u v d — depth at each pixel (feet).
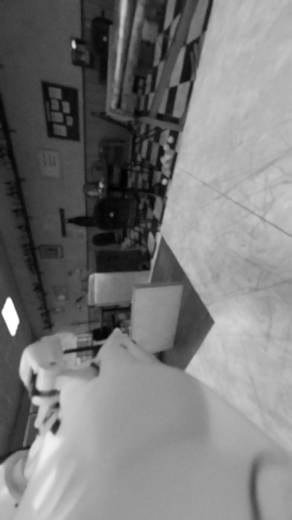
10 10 9.467
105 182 7.911
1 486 0.904
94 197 9.282
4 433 16.255
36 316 22.819
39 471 0.179
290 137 0.602
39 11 9.695
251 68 0.742
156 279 1.826
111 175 10.921
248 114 0.759
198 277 1.124
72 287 21.438
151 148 9.560
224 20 0.884
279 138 0.637
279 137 0.637
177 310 1.349
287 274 0.617
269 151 0.673
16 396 18.940
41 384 0.323
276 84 0.645
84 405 0.195
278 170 0.642
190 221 1.205
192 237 1.184
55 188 14.855
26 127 12.267
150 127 9.671
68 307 23.225
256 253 0.731
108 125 13.246
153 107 4.473
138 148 12.044
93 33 7.815
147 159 10.233
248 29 0.754
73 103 12.102
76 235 17.457
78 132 13.034
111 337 0.480
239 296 0.817
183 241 1.298
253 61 0.733
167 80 3.909
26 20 9.764
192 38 5.713
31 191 14.572
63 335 0.546
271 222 0.669
